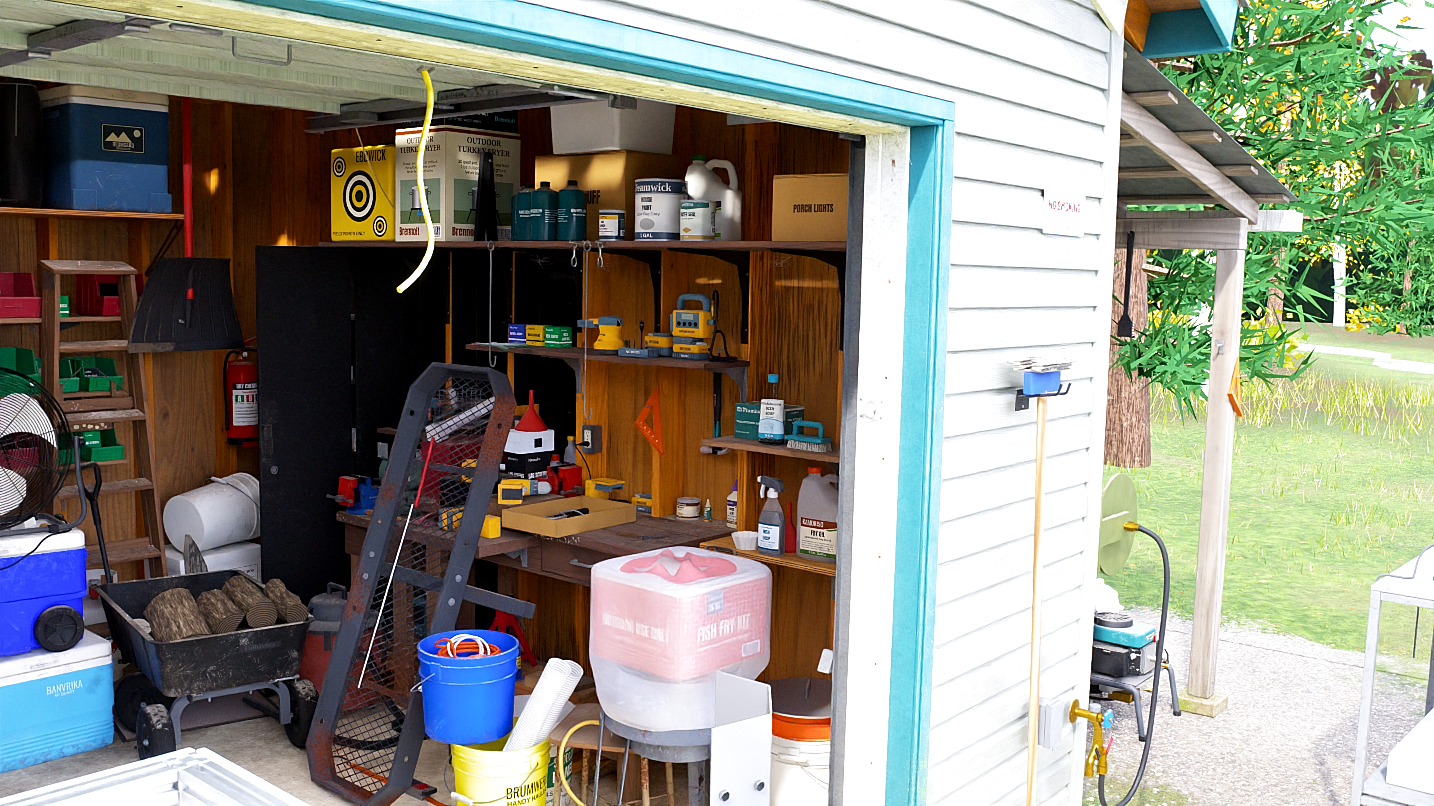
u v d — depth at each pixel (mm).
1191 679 5231
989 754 3274
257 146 6016
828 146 4160
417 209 4625
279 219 6054
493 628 4933
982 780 3269
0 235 5150
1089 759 3540
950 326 2920
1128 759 4683
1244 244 5025
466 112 3875
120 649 4743
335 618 4901
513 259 5012
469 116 4585
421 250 5173
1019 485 3266
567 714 4265
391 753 4176
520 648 4751
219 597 4531
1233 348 5039
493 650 3893
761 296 4285
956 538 3030
